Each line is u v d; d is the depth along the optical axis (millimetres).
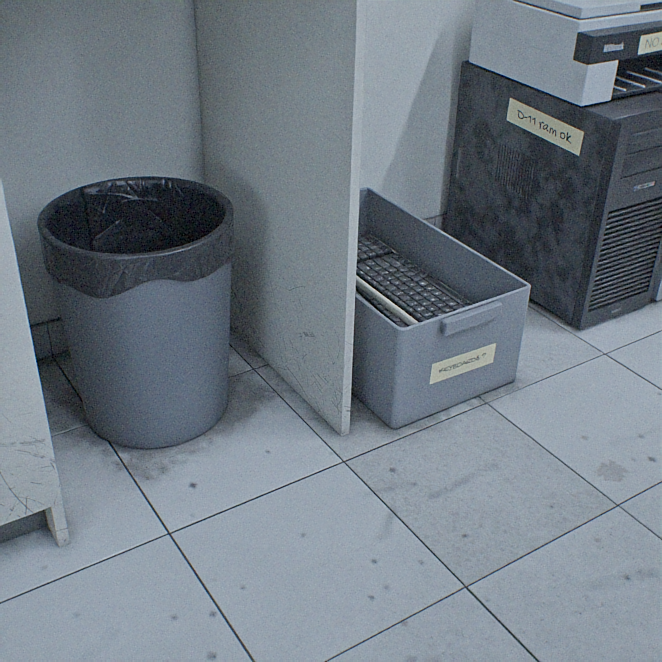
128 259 1190
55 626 1110
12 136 1406
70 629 1106
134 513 1282
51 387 1539
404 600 1157
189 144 1586
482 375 1518
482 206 1874
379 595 1164
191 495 1317
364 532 1260
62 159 1469
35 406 1071
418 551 1231
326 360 1412
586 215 1623
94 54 1416
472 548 1239
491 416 1497
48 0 1339
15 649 1079
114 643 1090
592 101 1556
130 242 1464
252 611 1137
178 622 1119
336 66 1152
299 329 1464
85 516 1275
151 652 1080
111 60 1436
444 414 1499
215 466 1373
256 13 1292
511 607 1152
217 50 1435
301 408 1504
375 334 1415
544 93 1633
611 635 1117
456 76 1857
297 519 1280
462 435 1452
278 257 1456
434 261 1689
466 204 1919
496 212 1840
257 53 1324
